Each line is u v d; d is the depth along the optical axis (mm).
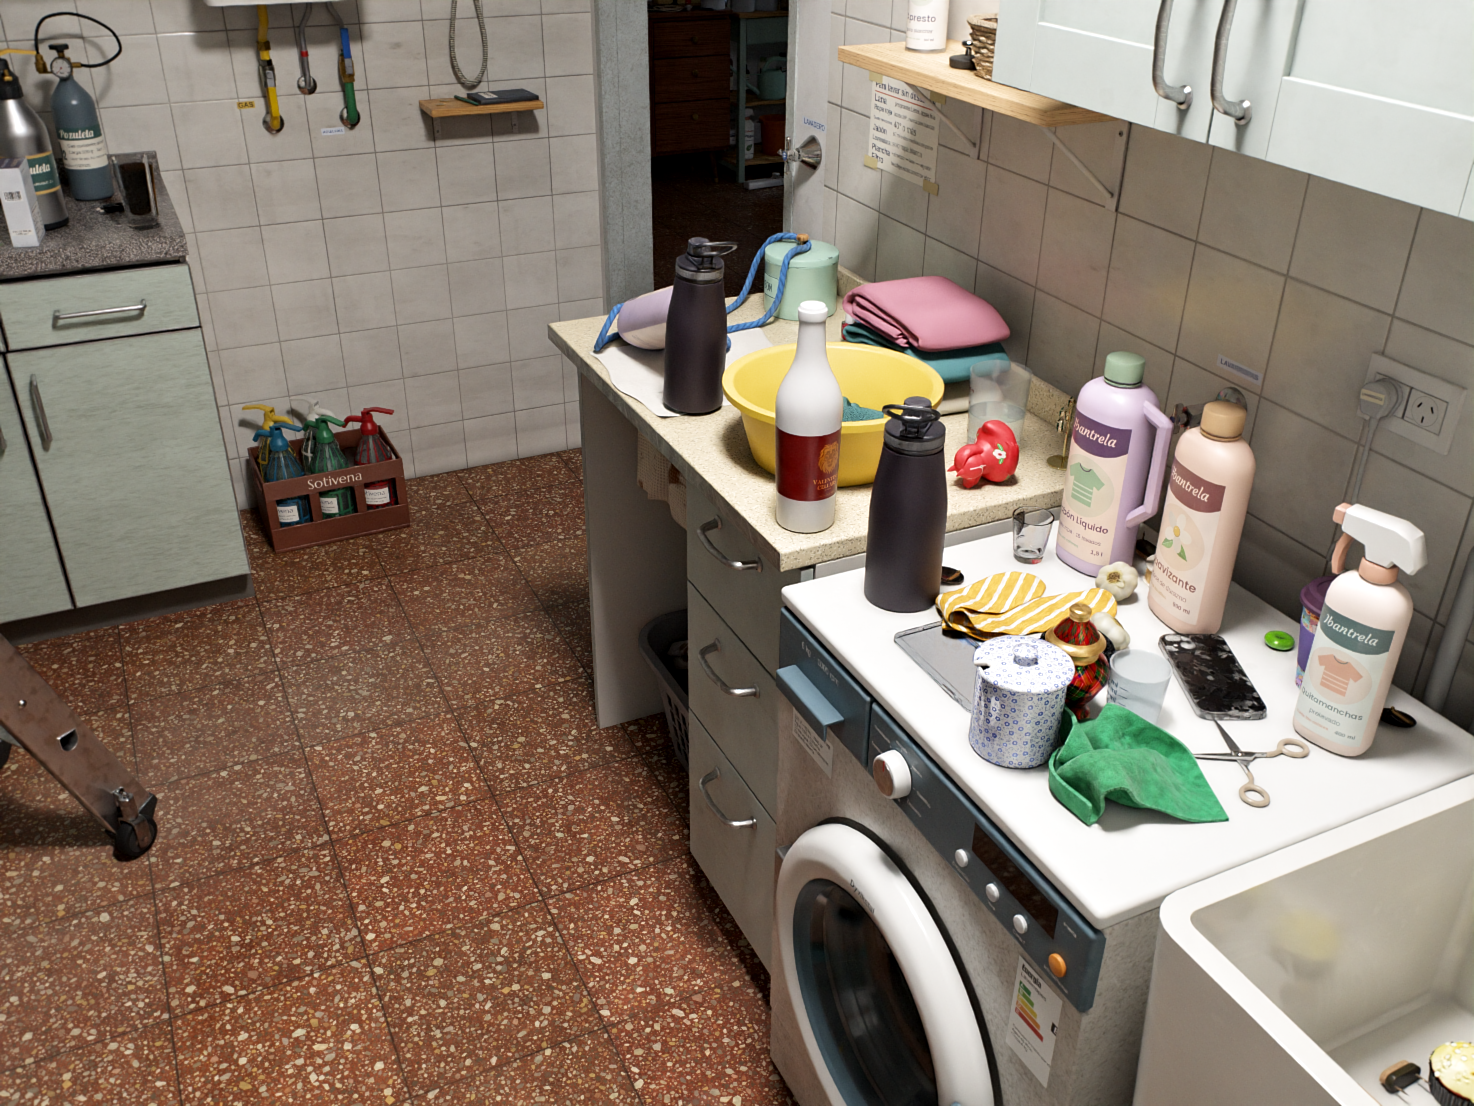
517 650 2977
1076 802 1223
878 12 2177
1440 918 1290
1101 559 1595
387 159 3299
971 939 1346
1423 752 1323
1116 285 1794
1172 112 1232
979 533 1732
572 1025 2068
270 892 2310
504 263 3554
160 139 3056
